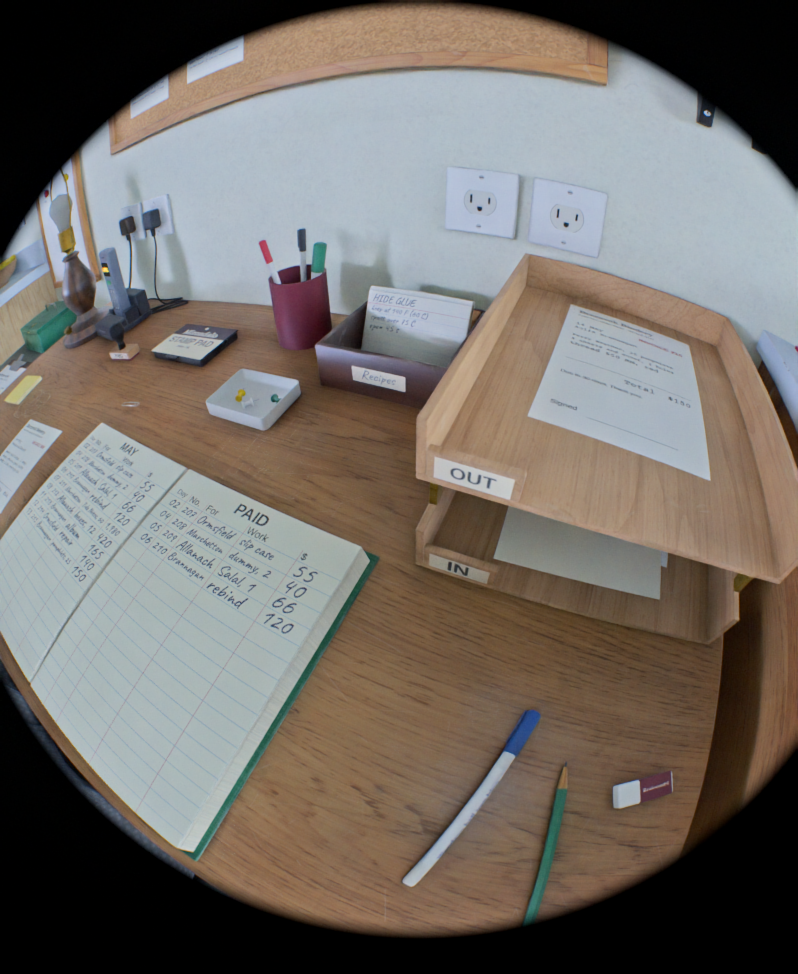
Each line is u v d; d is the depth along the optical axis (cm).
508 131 34.3
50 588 25.3
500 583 30.1
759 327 36.5
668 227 34.8
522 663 26.3
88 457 36.6
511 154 36.3
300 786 19.9
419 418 21.7
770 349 34.1
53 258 73.2
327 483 37.3
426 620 28.7
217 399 44.7
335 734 22.7
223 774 18.4
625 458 25.6
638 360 34.4
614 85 25.1
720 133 23.1
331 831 17.8
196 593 27.1
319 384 47.5
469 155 38.1
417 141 38.5
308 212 50.0
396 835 17.9
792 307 32.1
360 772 20.9
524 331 36.7
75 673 20.7
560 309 40.7
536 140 34.0
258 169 46.4
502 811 18.9
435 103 34.0
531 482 24.1
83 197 56.0
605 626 27.8
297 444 40.6
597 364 33.3
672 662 25.2
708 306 38.7
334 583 28.4
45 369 56.3
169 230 57.7
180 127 42.0
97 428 40.0
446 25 24.3
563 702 24.1
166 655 23.4
